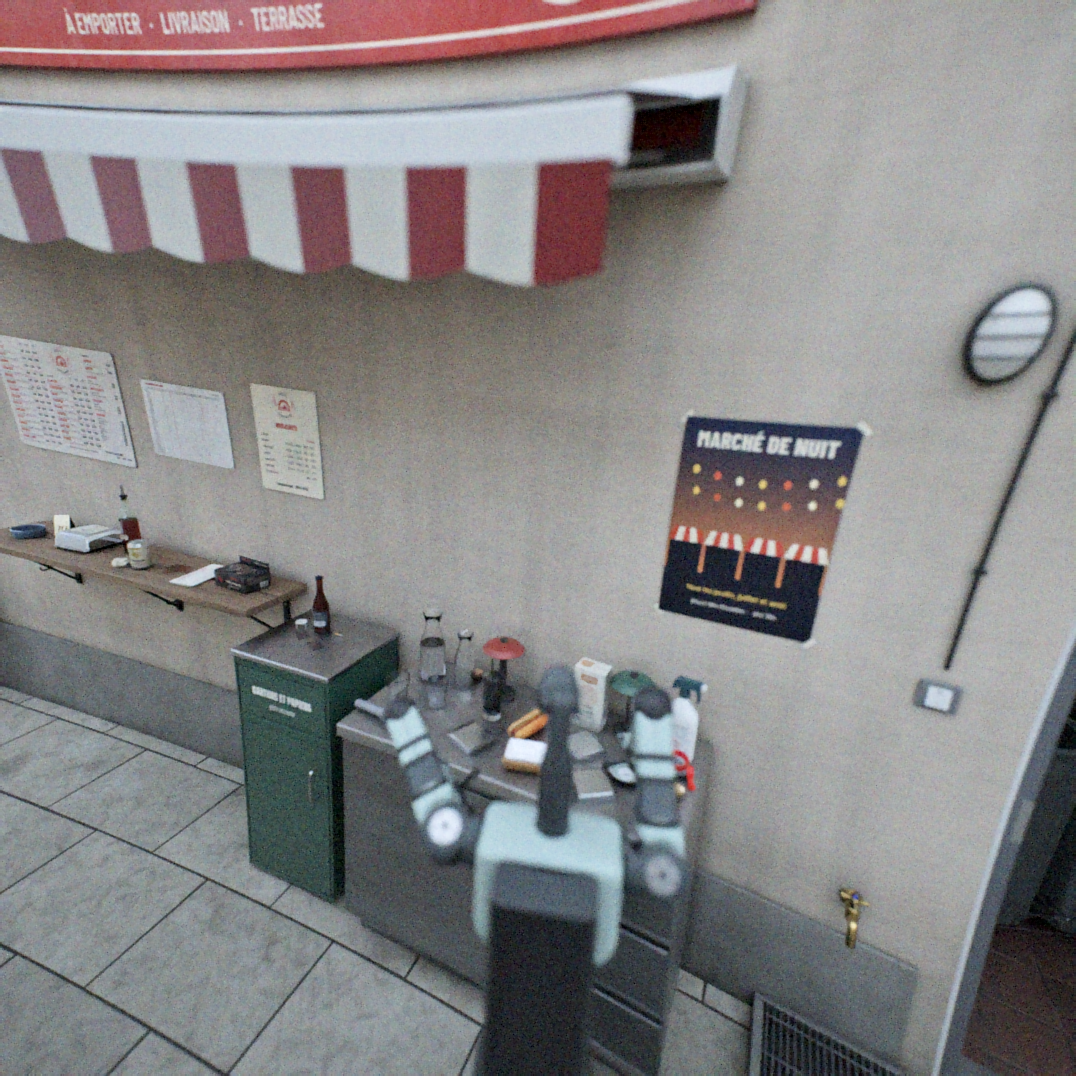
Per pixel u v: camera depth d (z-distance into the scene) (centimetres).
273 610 275.5
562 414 191.3
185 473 271.8
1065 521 150.6
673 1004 223.0
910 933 194.7
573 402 188.7
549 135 106.2
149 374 262.0
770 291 159.6
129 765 319.4
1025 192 138.7
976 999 238.4
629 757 156.5
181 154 138.2
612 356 179.9
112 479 291.9
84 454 293.0
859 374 157.0
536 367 190.6
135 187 145.3
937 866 185.4
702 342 169.0
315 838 240.3
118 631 325.9
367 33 181.9
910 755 178.9
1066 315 141.1
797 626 180.2
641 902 172.6
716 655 193.3
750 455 171.8
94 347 269.8
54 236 160.4
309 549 255.5
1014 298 138.8
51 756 326.1
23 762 322.6
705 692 198.6
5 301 281.9
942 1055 202.2
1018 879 243.3
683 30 154.1
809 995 213.6
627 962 180.7
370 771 205.7
